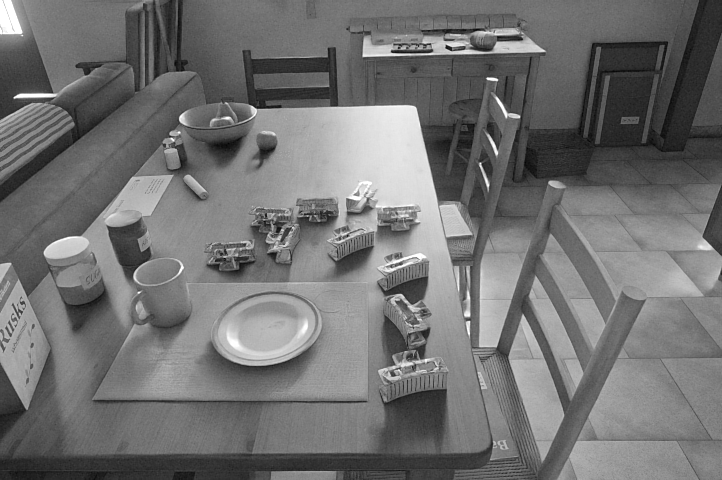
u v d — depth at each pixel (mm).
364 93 3222
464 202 1845
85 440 704
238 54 3226
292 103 3384
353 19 3057
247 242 1045
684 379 1729
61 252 904
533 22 3099
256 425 716
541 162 2947
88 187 1330
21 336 763
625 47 3141
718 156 3197
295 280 994
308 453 678
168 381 785
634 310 725
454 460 672
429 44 2722
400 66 2651
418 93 3215
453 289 957
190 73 2159
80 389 780
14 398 733
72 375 804
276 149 1540
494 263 2316
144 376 795
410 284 973
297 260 1050
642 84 3206
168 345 850
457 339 847
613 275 2218
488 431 698
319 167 1425
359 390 760
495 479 962
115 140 1529
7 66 3388
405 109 1810
